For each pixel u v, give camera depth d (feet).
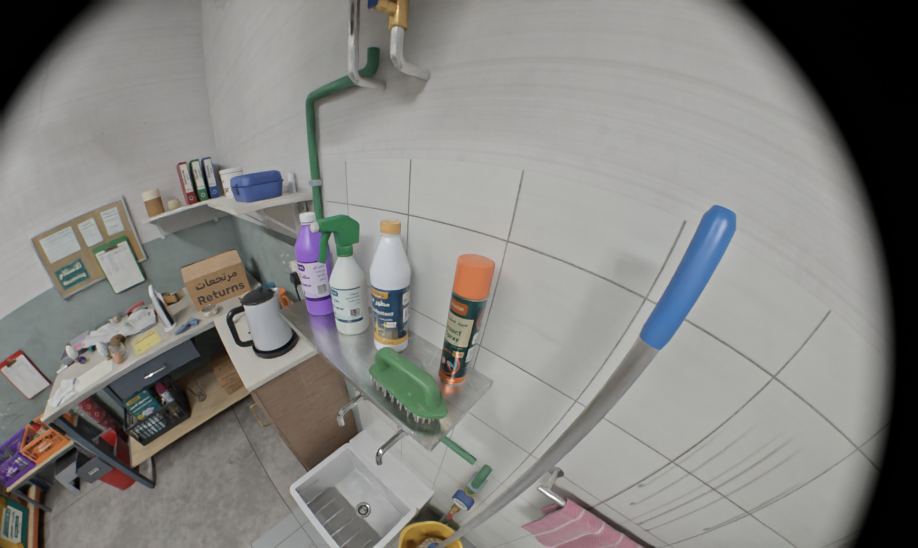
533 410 1.430
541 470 0.978
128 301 3.465
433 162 1.075
